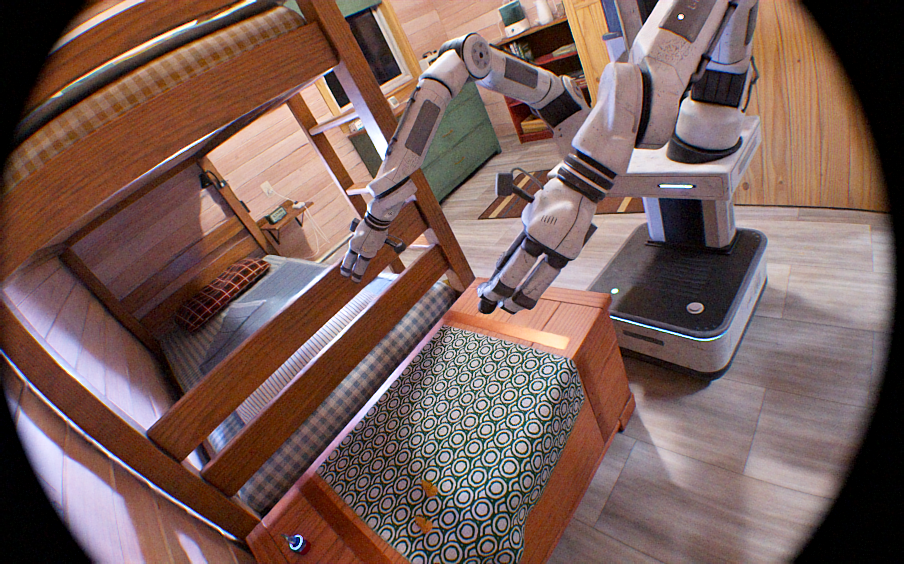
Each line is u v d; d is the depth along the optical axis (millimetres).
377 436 971
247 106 865
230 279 2304
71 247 2072
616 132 372
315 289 1029
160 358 2402
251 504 1019
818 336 1122
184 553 671
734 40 602
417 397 1019
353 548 751
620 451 1164
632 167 1006
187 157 2321
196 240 2569
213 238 2587
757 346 1210
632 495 1047
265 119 2793
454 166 3471
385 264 1172
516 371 944
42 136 648
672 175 914
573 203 404
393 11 3401
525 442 787
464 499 743
